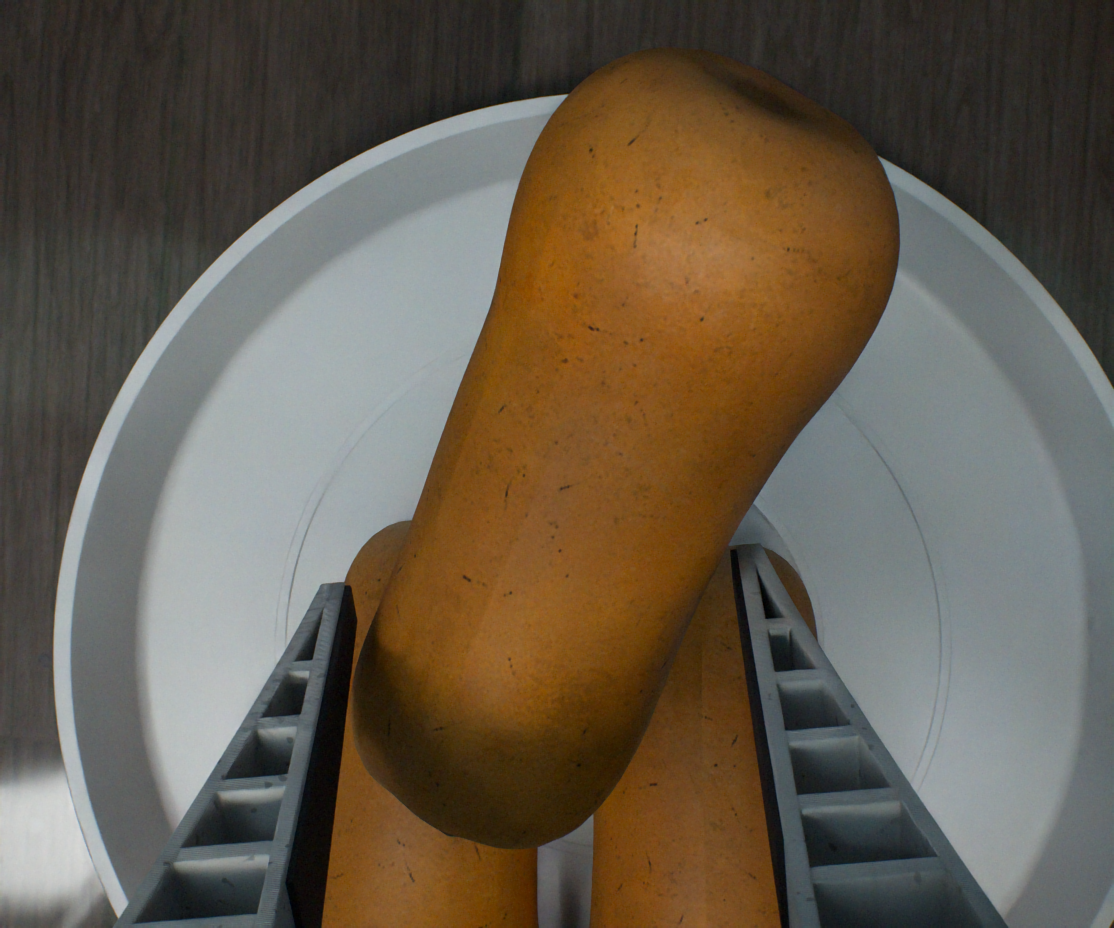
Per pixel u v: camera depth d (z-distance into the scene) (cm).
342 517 45.2
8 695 45.7
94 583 43.6
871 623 45.4
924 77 45.6
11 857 45.8
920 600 45.4
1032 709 45.5
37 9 45.4
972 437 45.3
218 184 45.5
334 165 45.5
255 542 45.2
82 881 45.8
